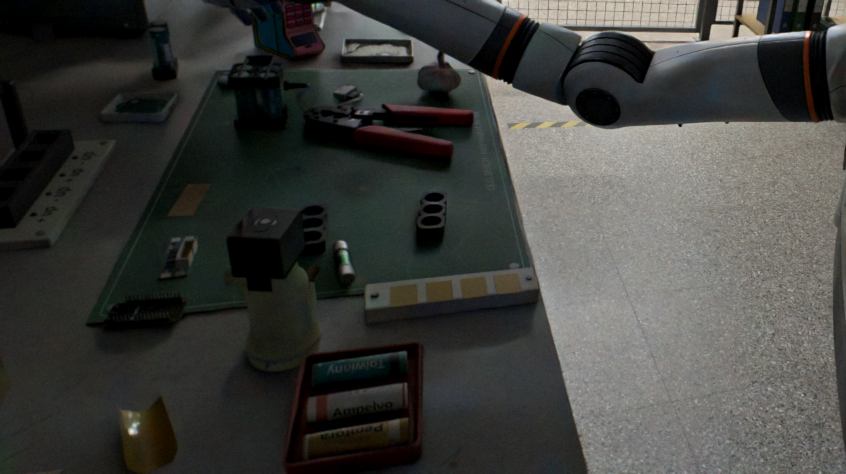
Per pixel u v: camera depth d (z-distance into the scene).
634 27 4.014
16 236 0.648
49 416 0.508
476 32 0.755
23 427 0.497
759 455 1.674
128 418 0.512
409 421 0.543
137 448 0.493
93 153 0.777
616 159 2.819
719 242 2.417
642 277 2.193
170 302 0.608
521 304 0.678
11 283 0.611
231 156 0.824
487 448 0.535
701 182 2.755
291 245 0.542
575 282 2.128
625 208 2.519
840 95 0.718
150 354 0.567
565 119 3.062
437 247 0.732
